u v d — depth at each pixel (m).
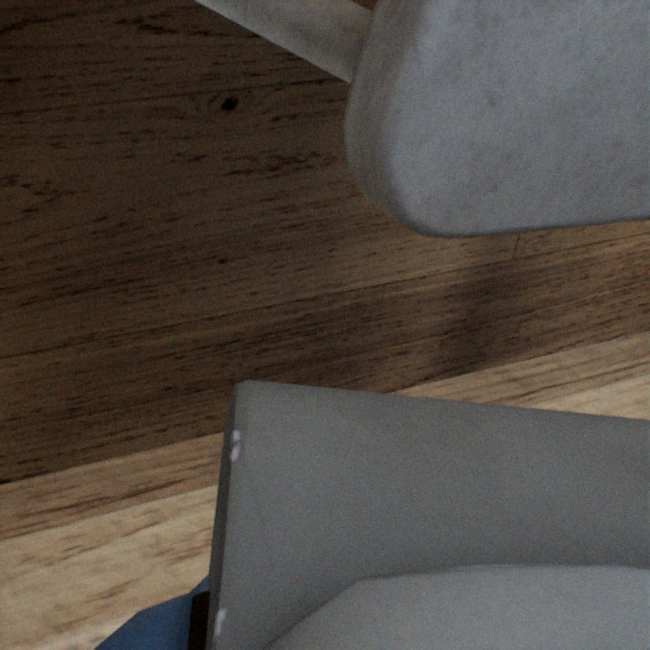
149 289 1.390
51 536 0.373
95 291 1.359
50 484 0.475
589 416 0.055
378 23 0.772
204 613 0.054
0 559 0.364
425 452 0.051
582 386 0.569
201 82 1.317
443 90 0.778
